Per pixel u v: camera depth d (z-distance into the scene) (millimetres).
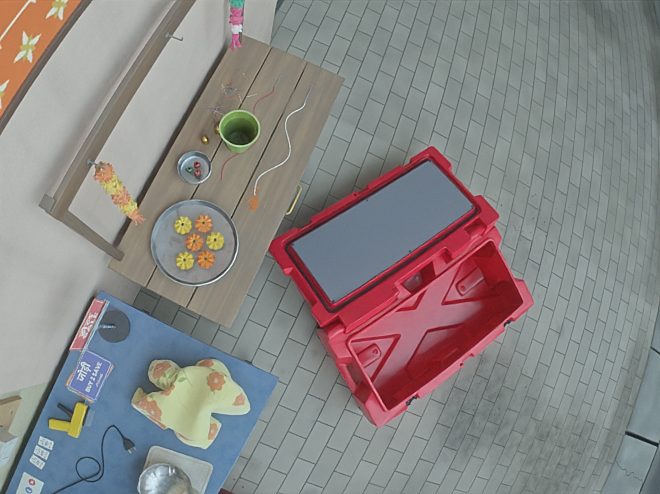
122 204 1042
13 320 945
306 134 1470
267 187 1429
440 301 2074
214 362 1341
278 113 1487
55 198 789
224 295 1354
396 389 1979
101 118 823
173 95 1337
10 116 612
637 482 1784
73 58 730
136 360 1356
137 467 1276
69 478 1261
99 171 857
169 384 1243
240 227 1400
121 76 945
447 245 1847
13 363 1032
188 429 1211
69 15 636
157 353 1362
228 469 1277
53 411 1313
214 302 1349
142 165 1369
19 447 1317
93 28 740
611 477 1823
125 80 841
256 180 1434
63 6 609
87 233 1003
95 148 841
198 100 1498
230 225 1397
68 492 1248
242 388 1338
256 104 1494
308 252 1950
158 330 1378
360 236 1942
